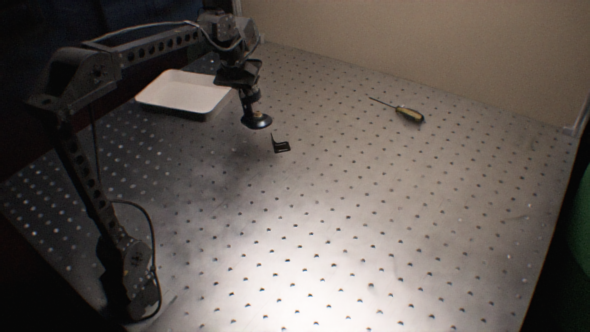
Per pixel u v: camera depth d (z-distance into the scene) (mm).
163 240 1088
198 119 1476
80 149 678
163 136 1433
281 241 1065
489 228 1048
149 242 1086
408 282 951
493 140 1308
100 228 790
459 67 1444
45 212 1189
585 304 1184
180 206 1178
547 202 1097
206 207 1169
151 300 918
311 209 1140
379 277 967
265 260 1024
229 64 1041
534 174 1182
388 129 1382
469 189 1156
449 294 918
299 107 1510
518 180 1168
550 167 1199
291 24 1794
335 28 1670
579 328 1234
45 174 1322
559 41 1184
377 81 1612
